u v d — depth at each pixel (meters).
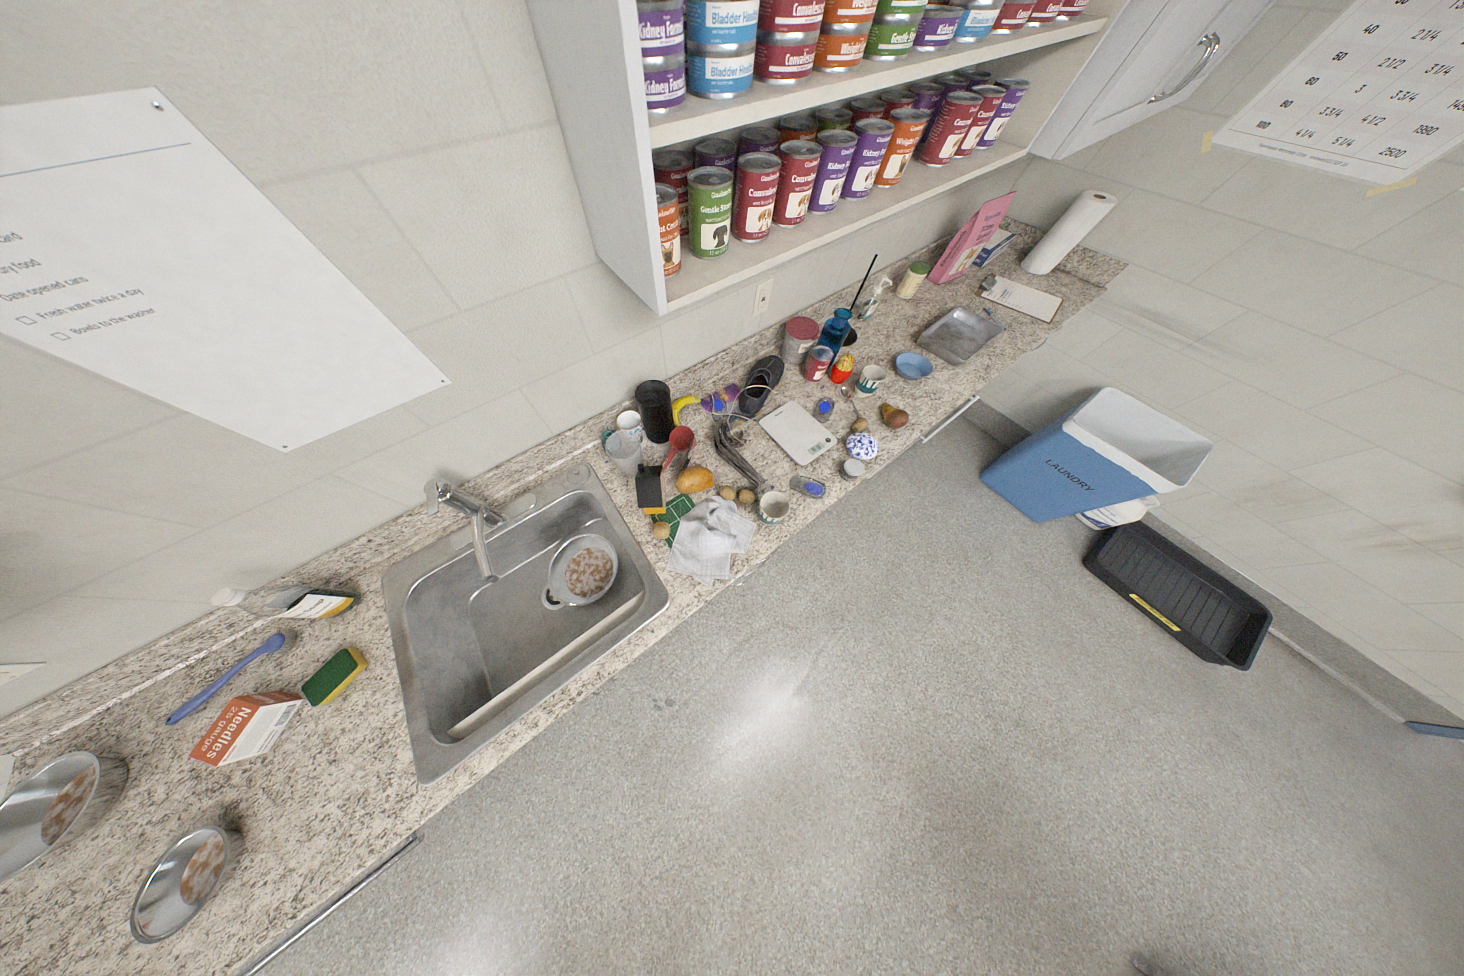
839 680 1.446
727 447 0.926
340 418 0.571
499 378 0.695
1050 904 1.115
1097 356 1.547
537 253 0.565
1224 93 1.023
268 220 0.377
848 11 0.403
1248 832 1.197
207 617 0.687
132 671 0.670
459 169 0.438
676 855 1.182
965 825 1.214
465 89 0.393
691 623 1.568
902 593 1.627
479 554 0.696
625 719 1.383
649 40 0.315
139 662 0.665
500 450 0.844
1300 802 1.236
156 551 0.556
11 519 0.431
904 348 1.229
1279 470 1.292
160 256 0.354
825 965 1.056
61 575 0.505
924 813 1.231
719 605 1.607
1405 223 0.916
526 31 0.388
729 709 1.397
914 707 1.394
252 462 0.544
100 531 0.494
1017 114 0.810
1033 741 1.334
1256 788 1.257
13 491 0.415
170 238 0.349
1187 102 1.077
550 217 0.538
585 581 1.016
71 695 0.632
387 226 0.438
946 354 1.170
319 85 0.337
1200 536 1.571
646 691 1.432
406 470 0.725
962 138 0.764
